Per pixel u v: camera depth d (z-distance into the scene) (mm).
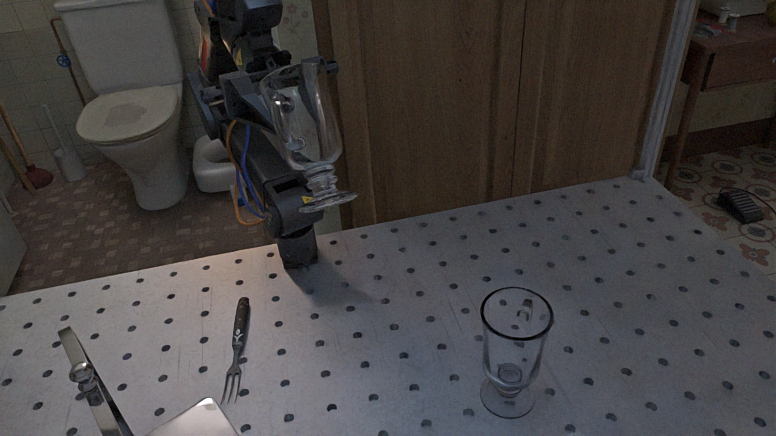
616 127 1607
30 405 697
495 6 1323
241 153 883
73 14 2156
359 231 943
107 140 1967
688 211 935
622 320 754
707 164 2410
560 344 728
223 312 810
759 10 1689
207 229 2241
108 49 2261
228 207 2356
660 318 753
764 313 749
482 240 906
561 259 859
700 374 678
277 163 860
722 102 2331
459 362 715
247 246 2140
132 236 2232
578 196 987
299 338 763
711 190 2257
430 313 786
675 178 2339
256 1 609
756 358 692
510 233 916
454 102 1436
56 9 2128
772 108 2418
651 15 1428
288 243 847
